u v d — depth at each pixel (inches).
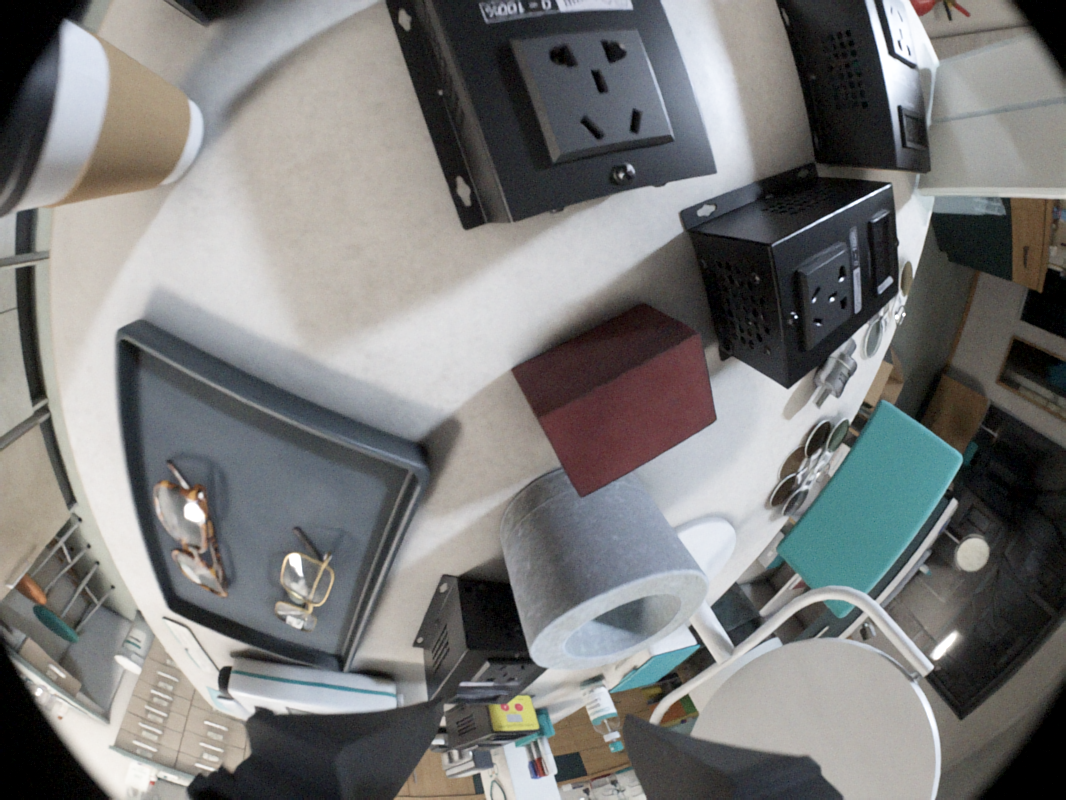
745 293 6.14
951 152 5.93
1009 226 26.41
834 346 6.14
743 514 11.90
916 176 7.96
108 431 4.80
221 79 3.23
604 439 5.93
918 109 4.21
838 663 5.57
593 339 6.84
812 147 6.66
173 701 27.52
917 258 9.68
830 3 3.57
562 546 6.60
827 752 3.93
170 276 4.43
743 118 6.05
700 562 11.18
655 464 9.35
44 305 15.81
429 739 3.38
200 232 4.38
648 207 6.55
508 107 3.26
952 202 36.77
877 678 4.33
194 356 4.84
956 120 5.36
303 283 5.51
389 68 4.30
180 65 2.66
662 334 6.02
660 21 3.00
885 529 18.38
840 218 4.91
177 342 4.72
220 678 8.01
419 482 6.77
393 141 4.96
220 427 5.72
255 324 5.48
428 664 9.70
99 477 5.00
